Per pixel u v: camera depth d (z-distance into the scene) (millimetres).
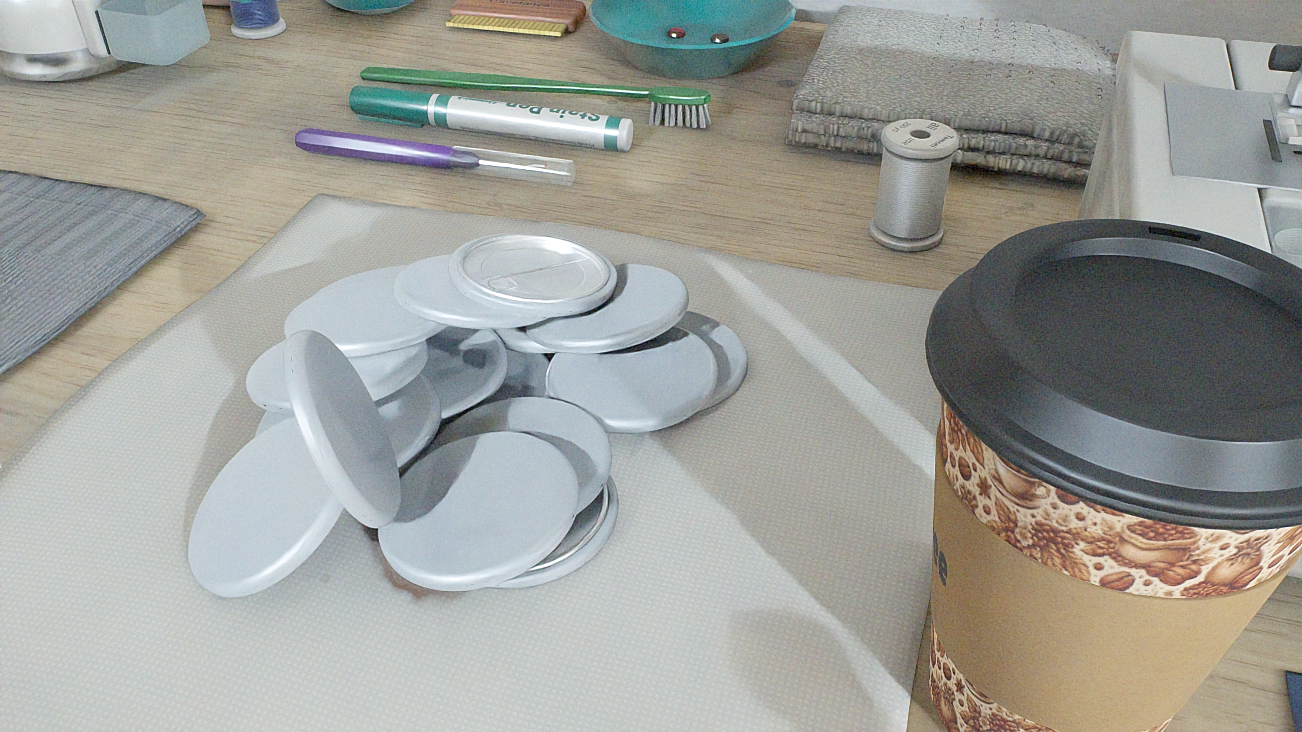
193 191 499
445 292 372
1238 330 217
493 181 506
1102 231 239
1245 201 309
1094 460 194
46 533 333
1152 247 237
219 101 574
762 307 424
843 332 411
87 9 570
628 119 522
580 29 652
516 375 381
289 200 493
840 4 659
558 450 328
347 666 294
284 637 302
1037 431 199
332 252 457
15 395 386
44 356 403
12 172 493
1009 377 203
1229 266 231
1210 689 289
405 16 669
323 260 452
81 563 323
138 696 287
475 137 541
